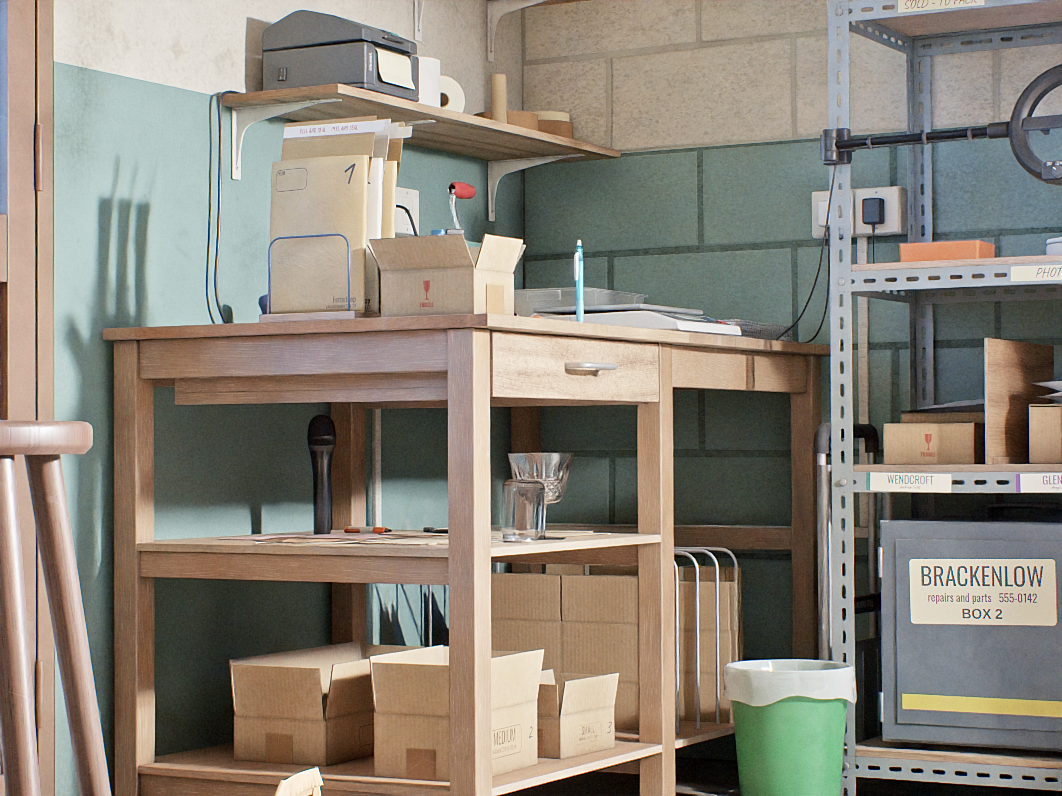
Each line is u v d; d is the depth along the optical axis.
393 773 3.368
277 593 3.952
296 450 4.007
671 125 4.544
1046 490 3.733
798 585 4.302
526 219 4.705
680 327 3.803
